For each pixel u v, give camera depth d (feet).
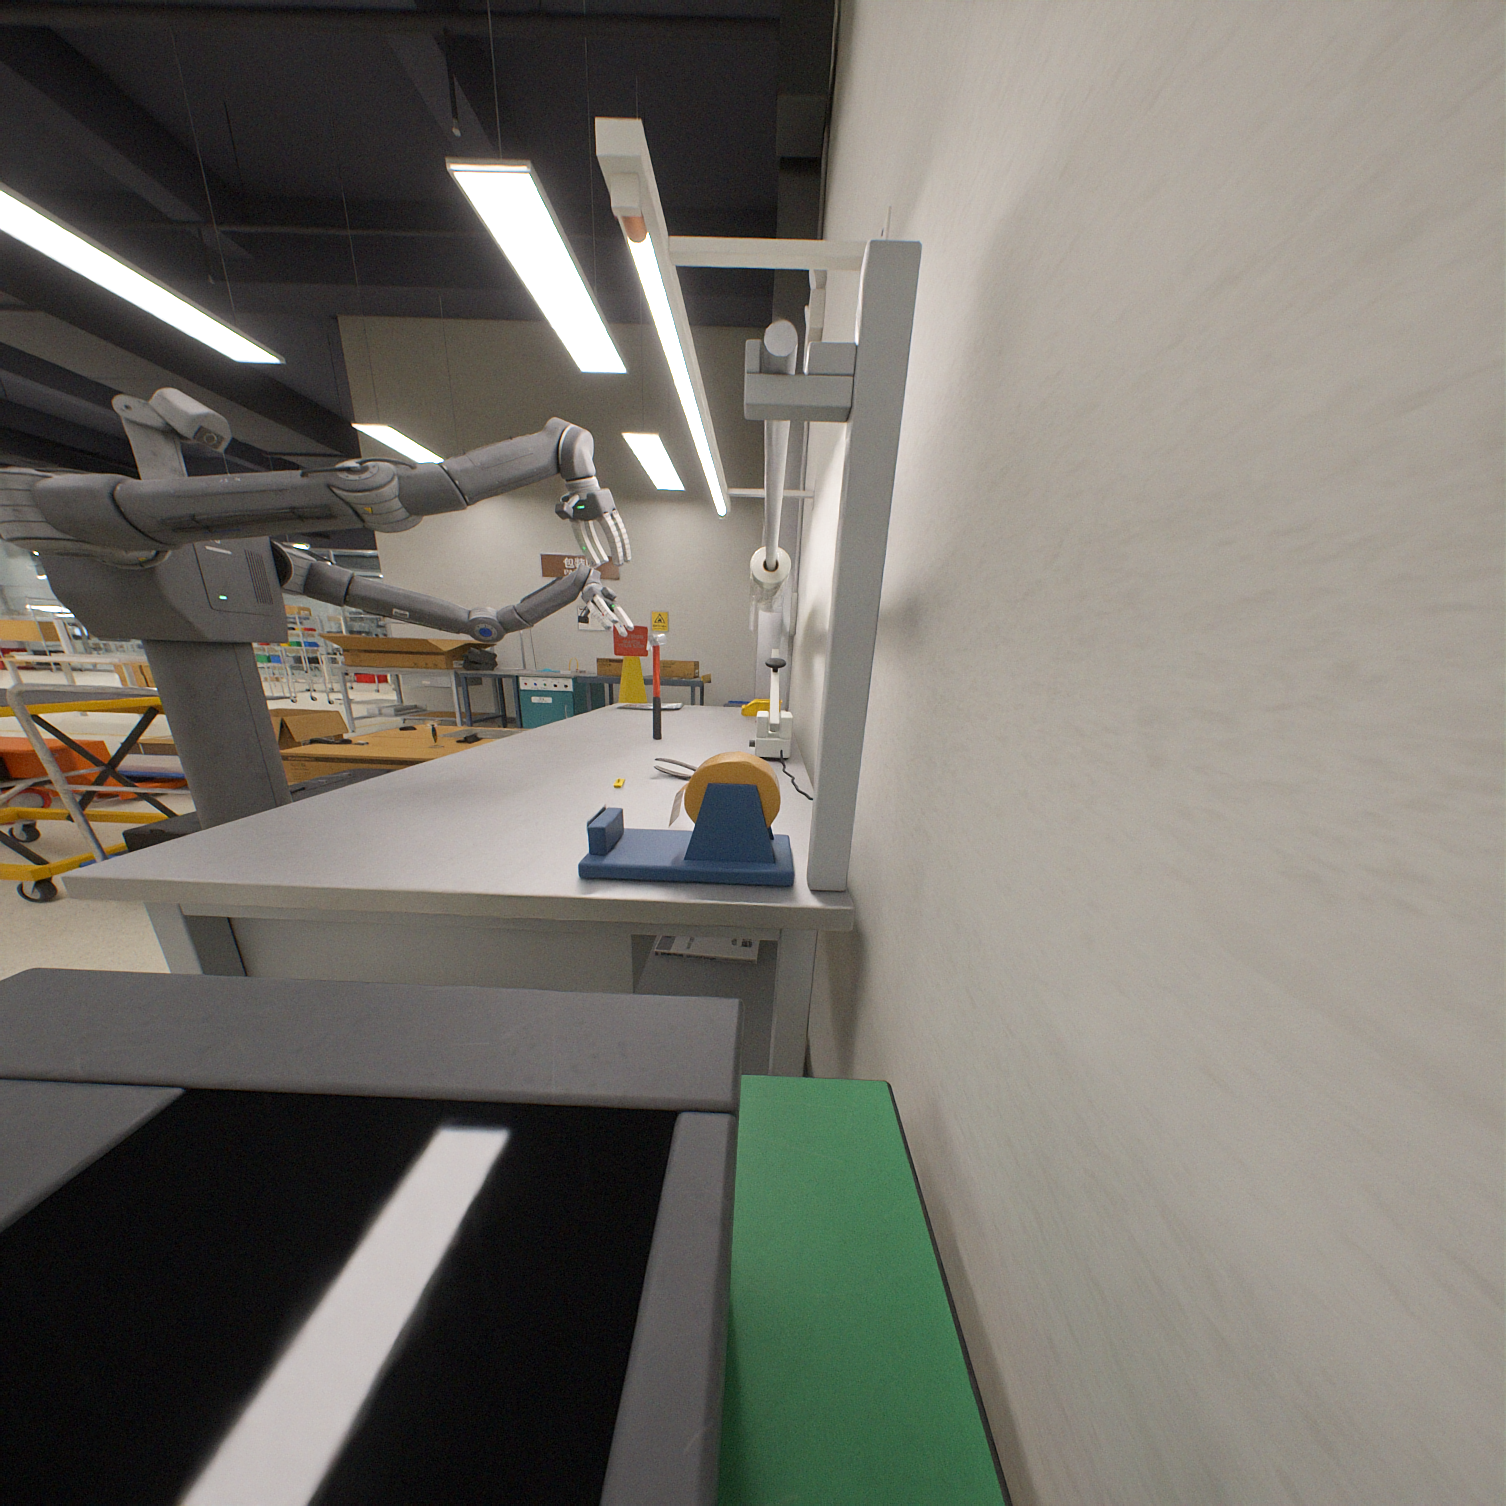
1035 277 0.799
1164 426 0.515
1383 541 0.325
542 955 1.842
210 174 12.291
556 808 2.312
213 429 2.886
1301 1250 0.350
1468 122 0.295
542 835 1.971
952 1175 0.930
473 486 2.612
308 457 18.097
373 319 15.115
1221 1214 0.410
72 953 4.455
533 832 2.000
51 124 10.061
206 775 3.202
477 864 1.687
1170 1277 0.454
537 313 14.400
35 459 19.923
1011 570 0.827
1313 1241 0.343
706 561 17.009
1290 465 0.387
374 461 2.449
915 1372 0.612
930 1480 0.531
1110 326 0.609
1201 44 0.494
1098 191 0.647
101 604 2.662
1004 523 0.861
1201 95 0.491
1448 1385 0.275
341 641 14.590
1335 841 0.343
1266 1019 0.382
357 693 27.935
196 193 12.023
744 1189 0.815
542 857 1.763
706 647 17.895
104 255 6.773
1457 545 0.290
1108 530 0.593
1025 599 0.777
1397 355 0.323
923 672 1.260
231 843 1.785
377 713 16.186
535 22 6.170
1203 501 0.463
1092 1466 0.538
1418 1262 0.290
